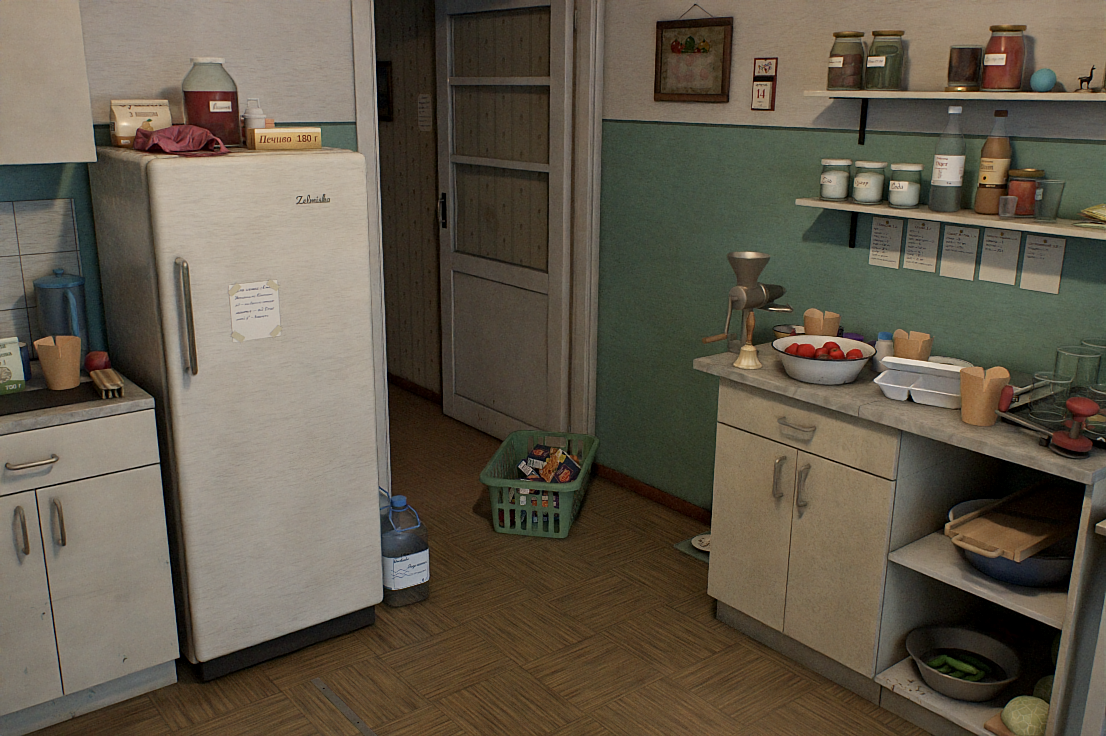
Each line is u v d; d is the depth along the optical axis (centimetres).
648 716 269.9
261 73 313.6
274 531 280.6
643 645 304.5
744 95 343.6
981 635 275.5
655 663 295.0
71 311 269.1
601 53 394.0
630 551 366.6
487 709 272.2
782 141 334.3
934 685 262.3
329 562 294.1
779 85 331.6
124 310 276.2
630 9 379.3
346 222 273.8
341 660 294.8
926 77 290.8
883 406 255.4
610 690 281.5
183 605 277.6
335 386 282.7
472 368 490.9
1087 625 230.5
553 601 330.2
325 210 269.2
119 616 263.3
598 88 396.9
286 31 315.7
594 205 408.8
